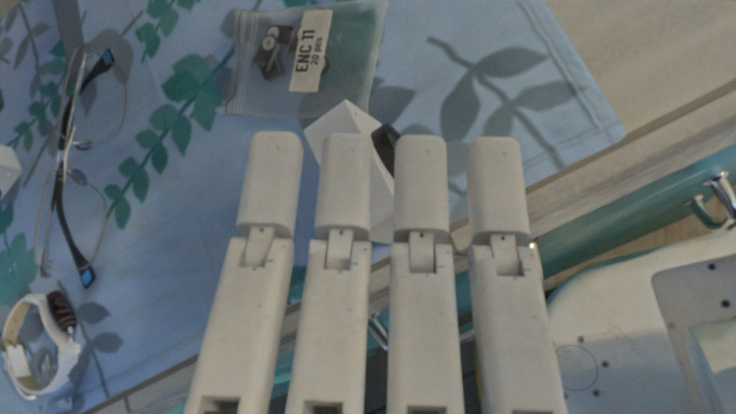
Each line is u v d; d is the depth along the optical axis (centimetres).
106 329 28.9
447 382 10.0
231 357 10.4
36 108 34.7
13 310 31.3
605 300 55.9
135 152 29.8
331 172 13.2
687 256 53.2
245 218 12.6
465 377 98.3
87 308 29.9
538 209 19.7
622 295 55.3
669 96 18.3
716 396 36.8
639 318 54.3
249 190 13.0
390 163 18.9
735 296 64.0
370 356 107.3
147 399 27.0
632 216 47.1
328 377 10.1
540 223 22.3
